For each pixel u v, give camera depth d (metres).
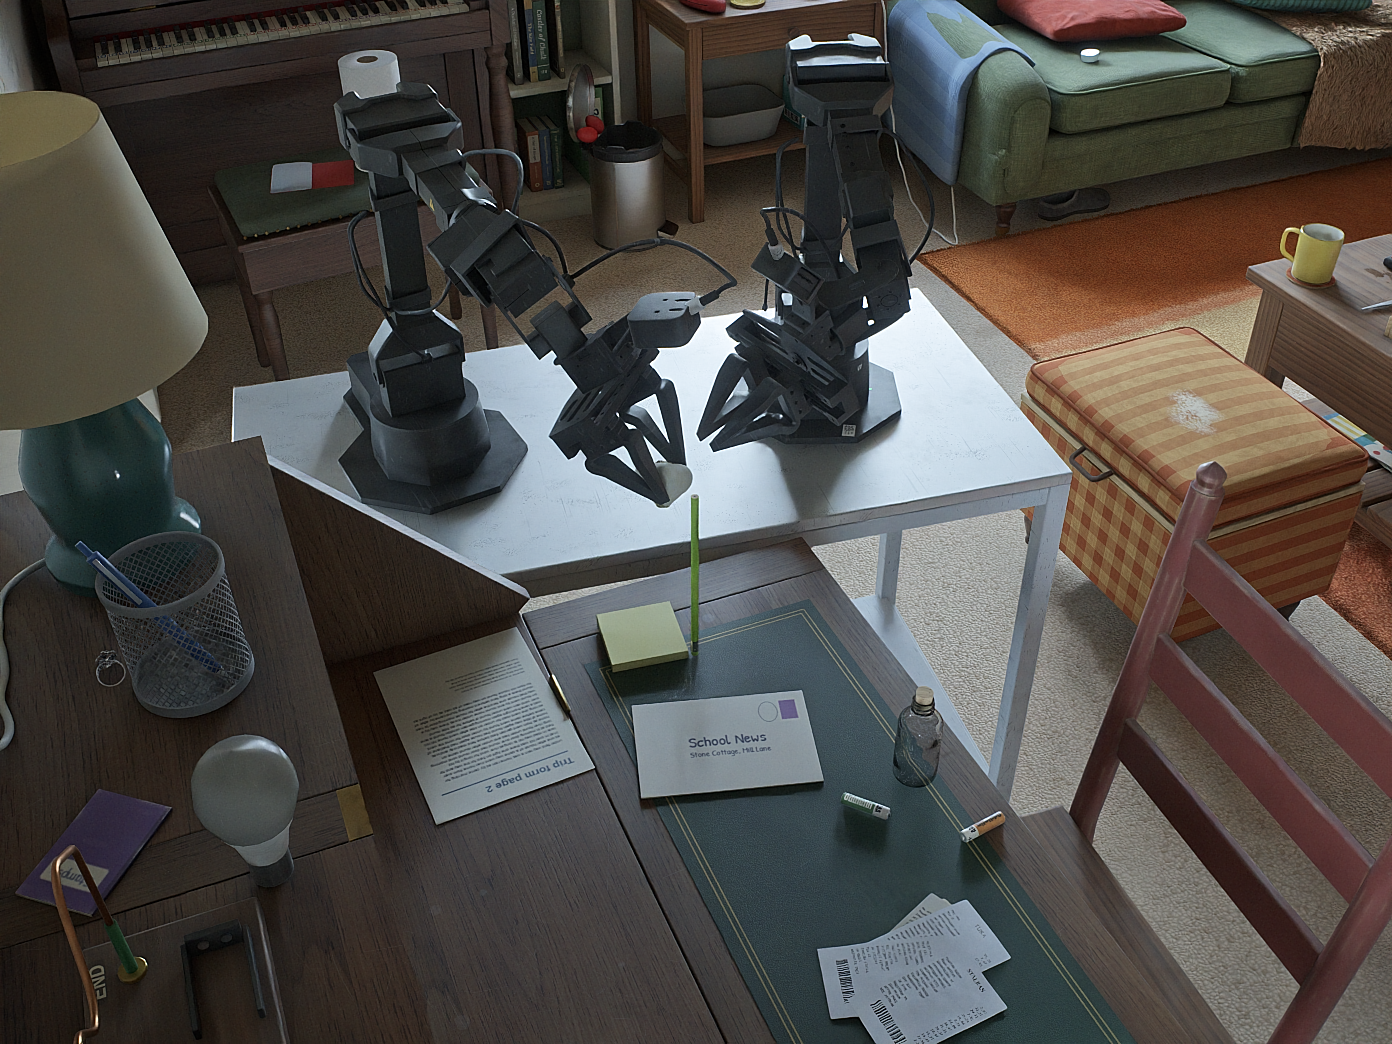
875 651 1.318
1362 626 2.443
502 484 1.522
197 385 3.185
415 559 1.281
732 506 1.493
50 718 0.901
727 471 1.546
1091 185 3.676
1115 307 3.406
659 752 1.212
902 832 1.139
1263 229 3.758
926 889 1.092
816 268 1.542
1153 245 3.682
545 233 1.093
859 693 1.271
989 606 2.517
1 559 1.039
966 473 1.537
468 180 1.173
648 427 1.154
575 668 1.303
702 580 1.406
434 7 3.149
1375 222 3.791
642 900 1.088
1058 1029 0.989
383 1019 0.719
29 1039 0.710
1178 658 1.355
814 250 1.528
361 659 1.317
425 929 1.067
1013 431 1.603
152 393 2.643
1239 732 1.282
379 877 0.795
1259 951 1.912
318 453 1.588
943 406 1.649
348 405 1.654
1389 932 1.931
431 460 1.498
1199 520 1.298
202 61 2.962
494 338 3.155
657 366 1.733
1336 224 3.780
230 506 1.089
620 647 1.310
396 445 1.494
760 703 1.259
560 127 3.976
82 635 0.967
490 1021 1.002
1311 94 3.807
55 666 0.942
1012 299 3.445
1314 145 4.262
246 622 0.977
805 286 1.102
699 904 1.084
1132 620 2.333
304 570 1.238
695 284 3.547
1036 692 2.336
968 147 3.616
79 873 0.794
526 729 1.239
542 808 1.165
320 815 0.833
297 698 0.914
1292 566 2.297
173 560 1.014
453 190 1.159
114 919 0.698
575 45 3.851
